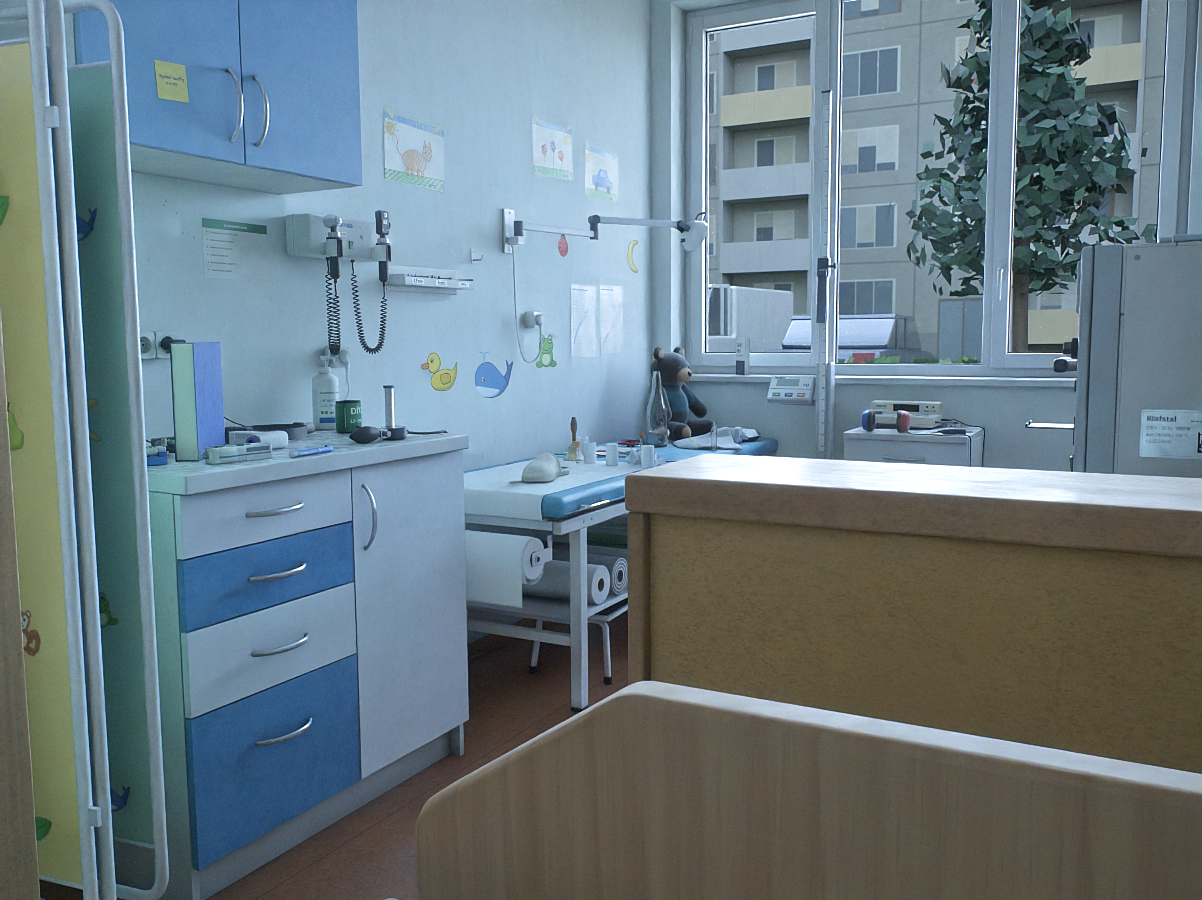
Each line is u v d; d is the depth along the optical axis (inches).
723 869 12.74
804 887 12.24
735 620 28.65
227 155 87.23
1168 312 58.00
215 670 78.11
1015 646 25.13
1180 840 10.25
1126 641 23.94
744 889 12.62
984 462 163.68
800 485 26.88
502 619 149.27
